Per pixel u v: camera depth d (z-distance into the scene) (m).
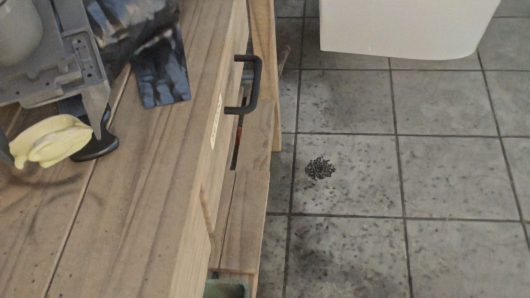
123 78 0.619
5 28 0.355
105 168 0.531
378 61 1.985
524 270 1.406
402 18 1.831
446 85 1.880
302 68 1.982
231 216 1.284
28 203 0.508
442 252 1.454
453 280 1.399
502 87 1.857
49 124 0.449
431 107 1.814
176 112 0.577
